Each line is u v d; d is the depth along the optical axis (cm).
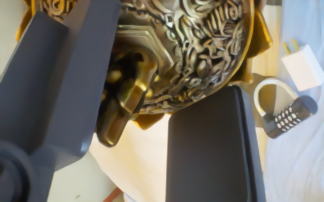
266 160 45.2
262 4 7.7
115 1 5.2
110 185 105.5
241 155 6.7
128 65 5.8
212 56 7.5
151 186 49.5
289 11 29.6
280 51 33.1
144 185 52.5
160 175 44.1
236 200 6.3
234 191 6.4
